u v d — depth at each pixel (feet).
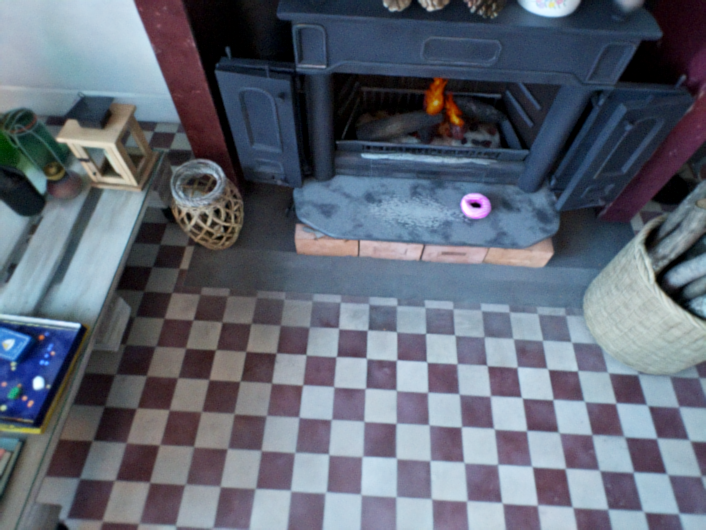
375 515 4.001
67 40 5.608
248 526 3.929
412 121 4.944
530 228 5.059
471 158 5.198
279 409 4.466
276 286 5.197
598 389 4.665
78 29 5.473
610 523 4.020
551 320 5.072
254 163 5.011
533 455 4.306
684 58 4.393
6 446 3.214
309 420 4.418
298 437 4.331
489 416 4.489
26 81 6.172
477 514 4.028
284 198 5.904
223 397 4.513
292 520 3.962
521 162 5.211
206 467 4.169
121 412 4.408
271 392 4.553
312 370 4.687
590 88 4.010
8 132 4.190
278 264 5.356
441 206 5.192
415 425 4.422
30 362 3.530
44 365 3.521
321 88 4.248
